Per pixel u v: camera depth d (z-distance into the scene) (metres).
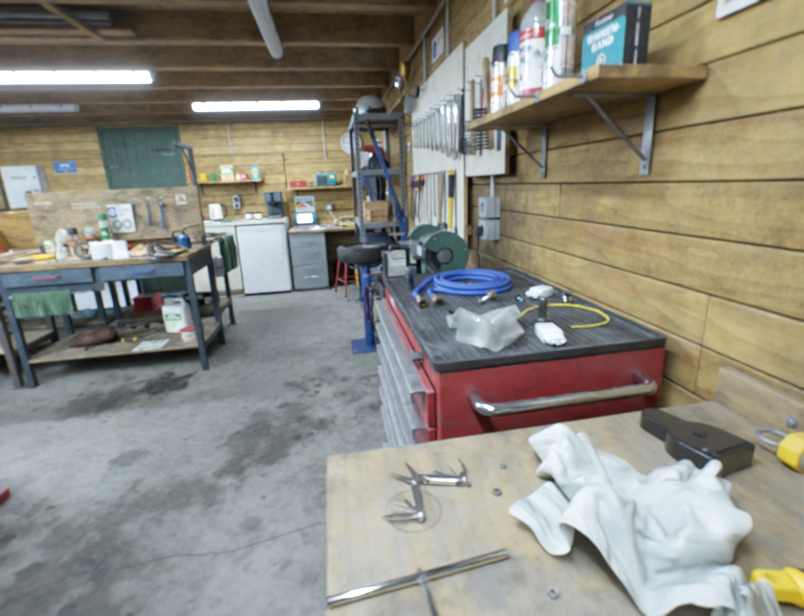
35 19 2.171
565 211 1.138
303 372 2.927
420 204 2.749
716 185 0.683
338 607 0.374
